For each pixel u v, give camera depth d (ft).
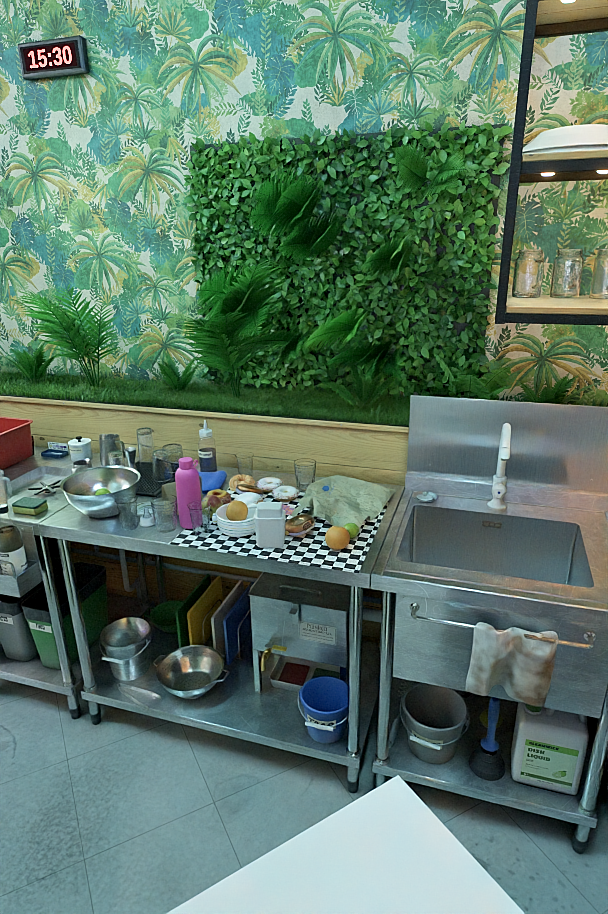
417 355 7.393
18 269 8.928
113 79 7.501
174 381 8.024
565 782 5.575
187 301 8.257
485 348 7.253
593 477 6.261
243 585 8.327
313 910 2.637
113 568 8.990
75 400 8.056
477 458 6.576
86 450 7.882
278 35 6.754
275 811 6.114
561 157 4.557
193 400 7.715
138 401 7.796
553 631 4.803
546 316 4.980
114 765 6.682
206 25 6.950
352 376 7.739
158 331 8.563
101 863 5.636
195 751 6.845
